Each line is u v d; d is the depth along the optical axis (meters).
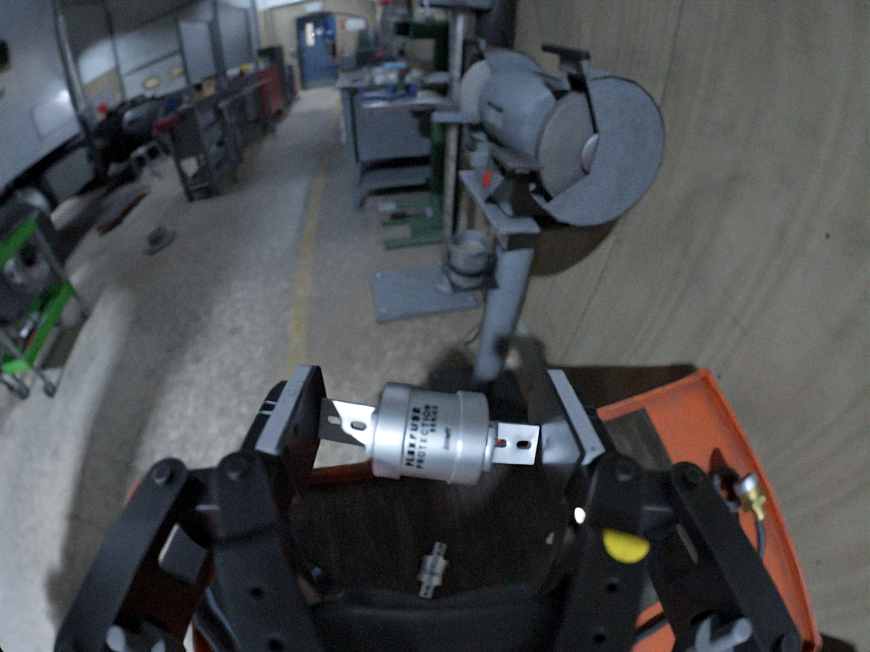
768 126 0.265
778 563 0.232
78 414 1.054
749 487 0.263
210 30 1.897
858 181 0.149
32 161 1.310
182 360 1.361
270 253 1.938
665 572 0.052
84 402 1.109
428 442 0.084
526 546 0.325
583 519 0.055
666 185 0.523
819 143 0.191
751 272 0.373
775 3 0.138
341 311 1.607
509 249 0.705
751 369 0.388
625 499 0.055
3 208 0.931
